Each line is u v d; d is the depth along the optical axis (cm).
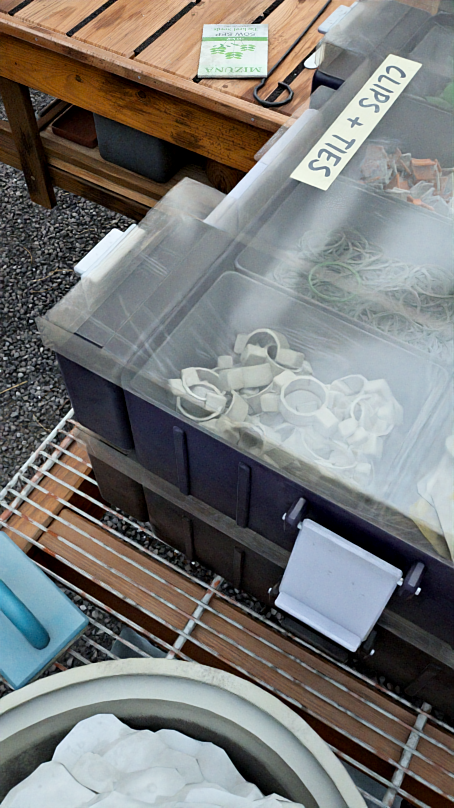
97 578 53.9
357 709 49.0
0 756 37.2
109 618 131.5
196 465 39.5
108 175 111.2
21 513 55.6
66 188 119.5
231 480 38.4
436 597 35.2
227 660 49.6
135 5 94.9
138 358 38.7
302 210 49.9
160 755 37.0
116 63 88.0
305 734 36.2
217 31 91.1
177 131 93.3
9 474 147.4
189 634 51.1
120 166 114.2
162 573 54.1
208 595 52.4
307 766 36.1
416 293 45.7
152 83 87.3
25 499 56.3
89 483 59.9
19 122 109.8
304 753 36.4
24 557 51.7
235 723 37.3
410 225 47.1
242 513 40.3
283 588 38.2
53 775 34.0
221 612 52.5
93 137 117.9
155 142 105.8
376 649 45.4
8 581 50.7
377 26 51.9
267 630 51.8
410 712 49.0
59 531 55.9
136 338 39.4
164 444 39.8
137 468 48.0
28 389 158.5
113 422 42.3
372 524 33.5
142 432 40.3
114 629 130.4
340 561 34.5
